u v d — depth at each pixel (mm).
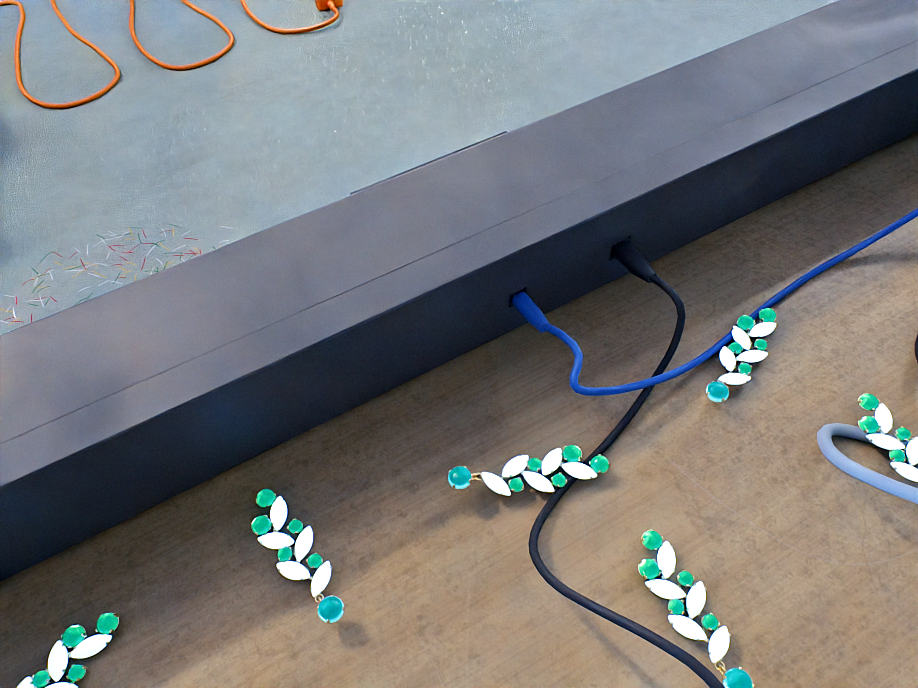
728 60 433
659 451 346
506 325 379
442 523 328
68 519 308
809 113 400
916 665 287
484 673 290
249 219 1120
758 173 408
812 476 336
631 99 412
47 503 296
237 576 316
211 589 313
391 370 354
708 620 294
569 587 309
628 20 1426
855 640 293
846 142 435
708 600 304
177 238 1100
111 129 1264
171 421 301
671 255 421
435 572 315
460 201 366
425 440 353
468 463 345
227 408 313
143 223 1121
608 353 381
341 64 1363
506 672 290
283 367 314
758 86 416
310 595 310
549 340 387
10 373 310
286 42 1413
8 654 299
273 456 350
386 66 1355
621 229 375
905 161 464
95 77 1360
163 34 1443
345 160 1197
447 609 305
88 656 295
